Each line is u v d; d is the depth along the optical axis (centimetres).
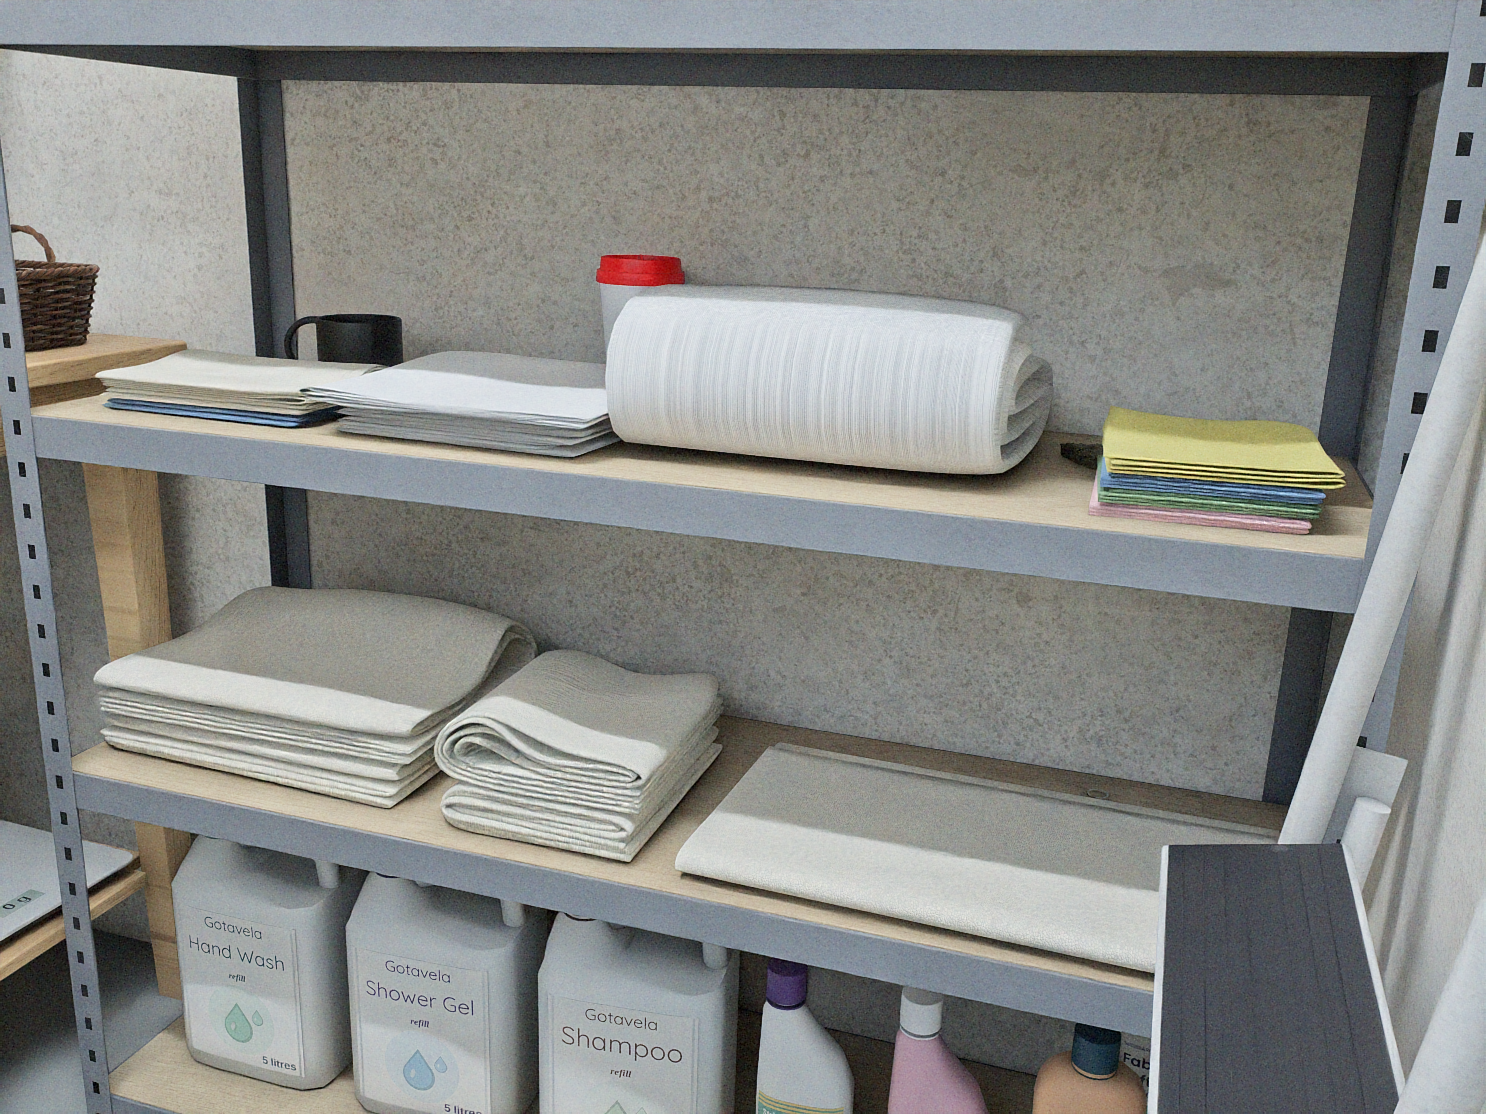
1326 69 116.4
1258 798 135.5
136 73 155.2
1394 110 115.9
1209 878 82.4
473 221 146.6
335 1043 144.6
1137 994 102.1
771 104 133.1
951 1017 153.1
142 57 133.0
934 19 88.8
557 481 106.5
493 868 118.4
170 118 155.3
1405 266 119.2
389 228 150.0
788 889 111.6
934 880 112.0
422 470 110.2
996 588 138.5
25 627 183.0
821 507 100.1
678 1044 126.8
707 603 149.5
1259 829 125.1
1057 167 126.2
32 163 163.0
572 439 111.8
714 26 93.5
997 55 124.5
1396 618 80.8
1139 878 114.0
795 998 121.8
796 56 130.2
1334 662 129.8
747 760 139.7
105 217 161.7
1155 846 119.7
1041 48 87.2
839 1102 122.5
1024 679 140.1
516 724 118.0
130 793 130.0
